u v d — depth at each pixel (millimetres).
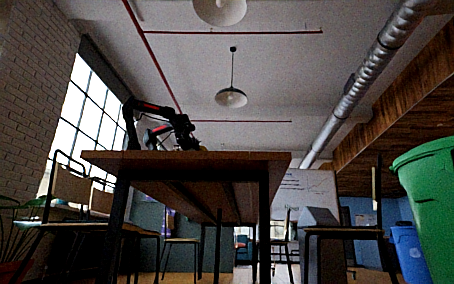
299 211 5116
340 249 3154
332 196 5272
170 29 4096
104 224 1466
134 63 4858
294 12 3427
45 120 3275
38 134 3177
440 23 3982
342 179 9018
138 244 1804
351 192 10806
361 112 5952
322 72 4958
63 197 1651
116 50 4568
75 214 3759
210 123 7016
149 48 3956
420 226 1134
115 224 1380
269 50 4447
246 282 3500
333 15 3465
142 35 3714
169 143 7980
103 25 4088
